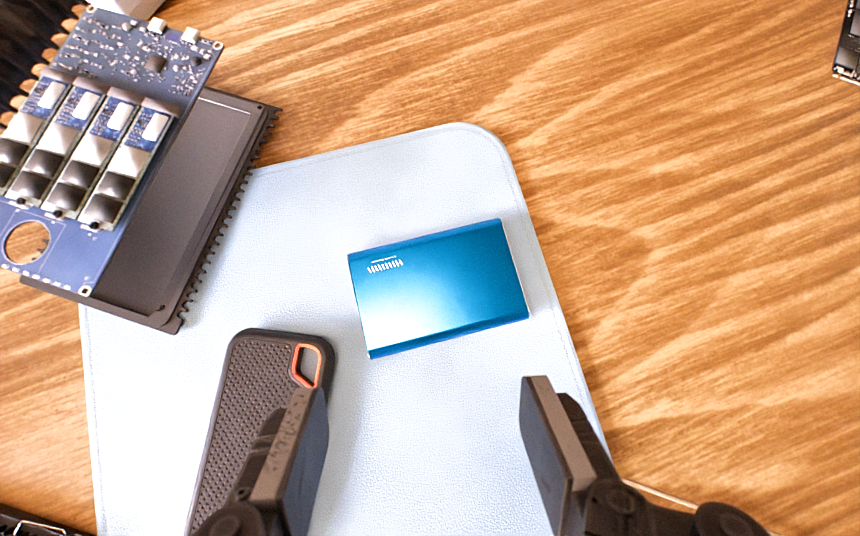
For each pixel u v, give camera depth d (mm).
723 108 231
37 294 202
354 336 197
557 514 91
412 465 185
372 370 193
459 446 187
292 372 184
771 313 206
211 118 221
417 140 220
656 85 234
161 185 211
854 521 185
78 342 197
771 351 202
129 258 202
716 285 208
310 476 102
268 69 232
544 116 228
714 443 192
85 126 165
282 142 222
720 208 218
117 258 201
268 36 237
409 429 188
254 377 183
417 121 226
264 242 206
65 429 189
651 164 223
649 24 243
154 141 164
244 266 203
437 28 240
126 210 159
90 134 163
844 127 230
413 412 190
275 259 205
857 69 237
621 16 244
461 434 188
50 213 158
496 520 180
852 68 236
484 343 197
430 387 192
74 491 183
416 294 193
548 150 224
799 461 191
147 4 228
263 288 201
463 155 219
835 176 223
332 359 188
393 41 237
